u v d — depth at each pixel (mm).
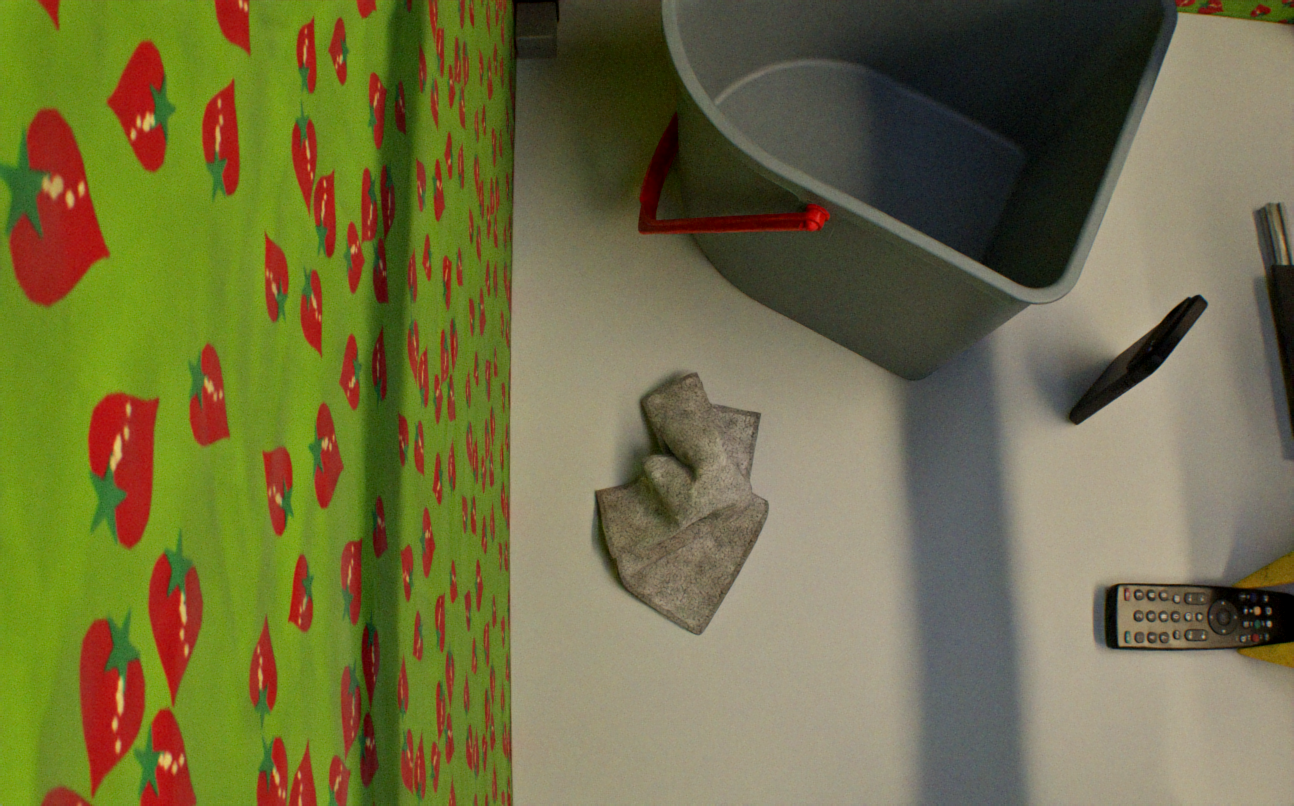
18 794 150
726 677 865
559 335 932
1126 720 861
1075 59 846
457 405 631
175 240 223
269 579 285
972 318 748
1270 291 961
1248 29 1036
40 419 165
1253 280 963
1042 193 848
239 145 263
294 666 303
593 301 940
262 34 277
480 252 742
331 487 352
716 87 969
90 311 184
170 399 221
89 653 179
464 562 643
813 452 912
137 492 203
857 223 690
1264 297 959
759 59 978
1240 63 1024
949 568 891
